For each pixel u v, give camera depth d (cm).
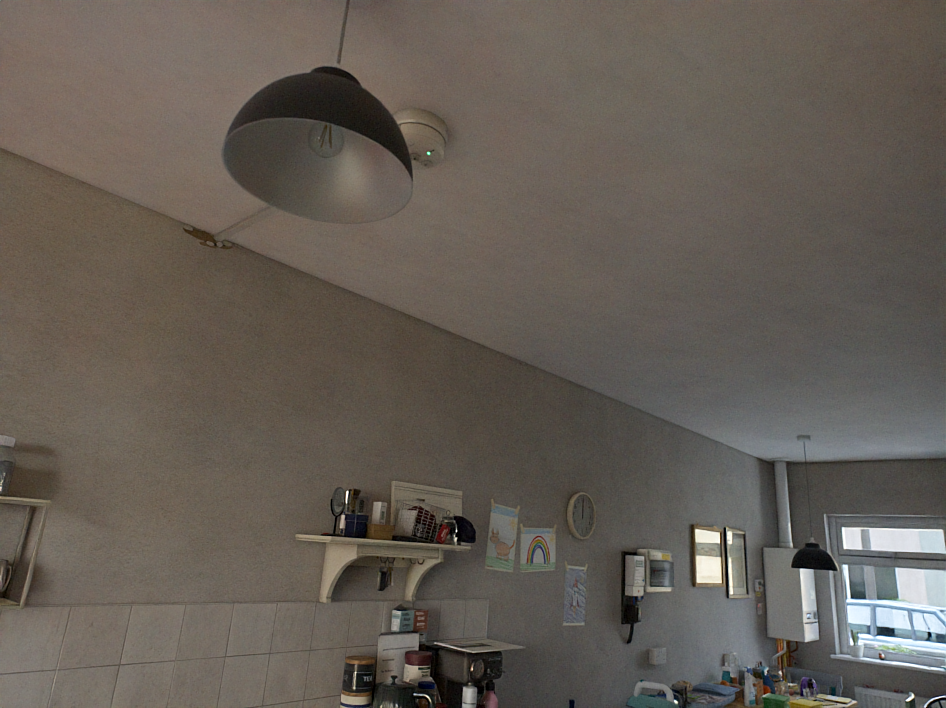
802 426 442.6
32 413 170.5
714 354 304.2
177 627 189.1
